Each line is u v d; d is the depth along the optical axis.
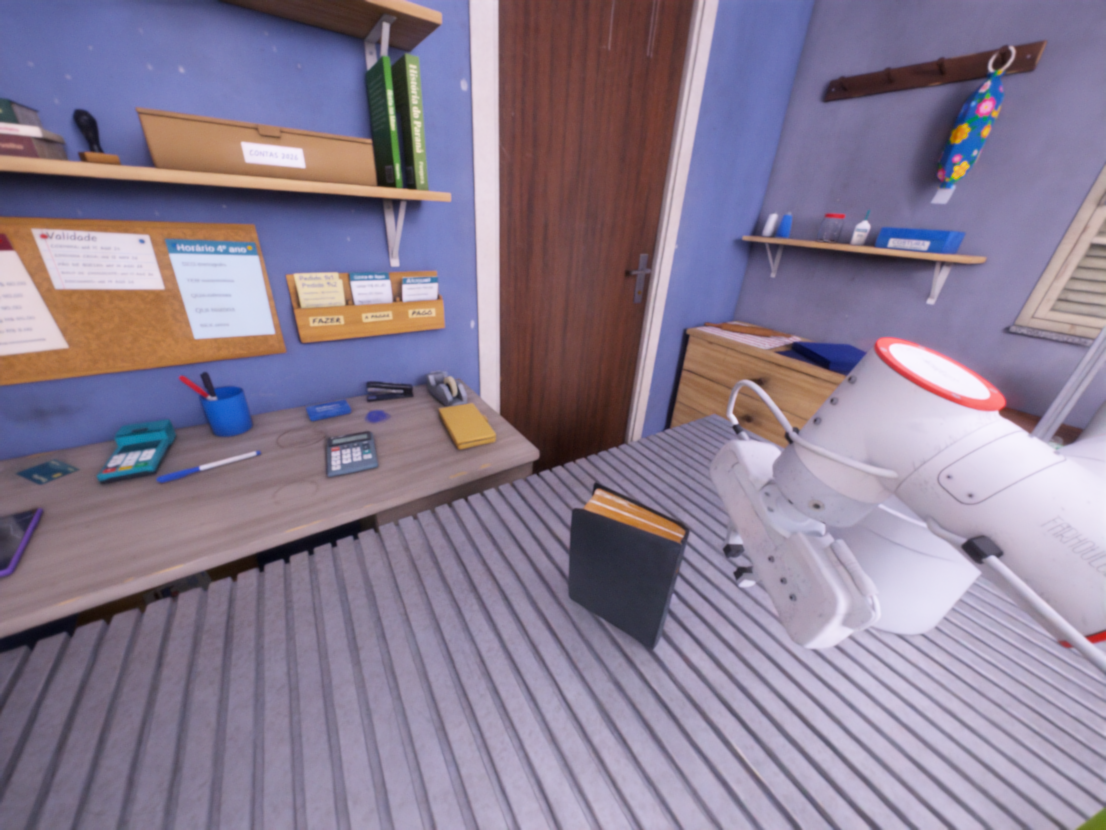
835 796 0.390
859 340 1.690
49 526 0.642
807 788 0.394
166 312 0.841
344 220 0.973
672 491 0.811
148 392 0.889
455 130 1.035
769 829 0.365
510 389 1.499
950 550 0.471
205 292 0.862
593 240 1.451
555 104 1.181
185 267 0.829
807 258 1.790
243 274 0.887
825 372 1.429
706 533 0.708
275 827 0.347
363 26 0.795
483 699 0.447
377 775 0.391
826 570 0.323
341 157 0.763
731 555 0.450
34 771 0.369
